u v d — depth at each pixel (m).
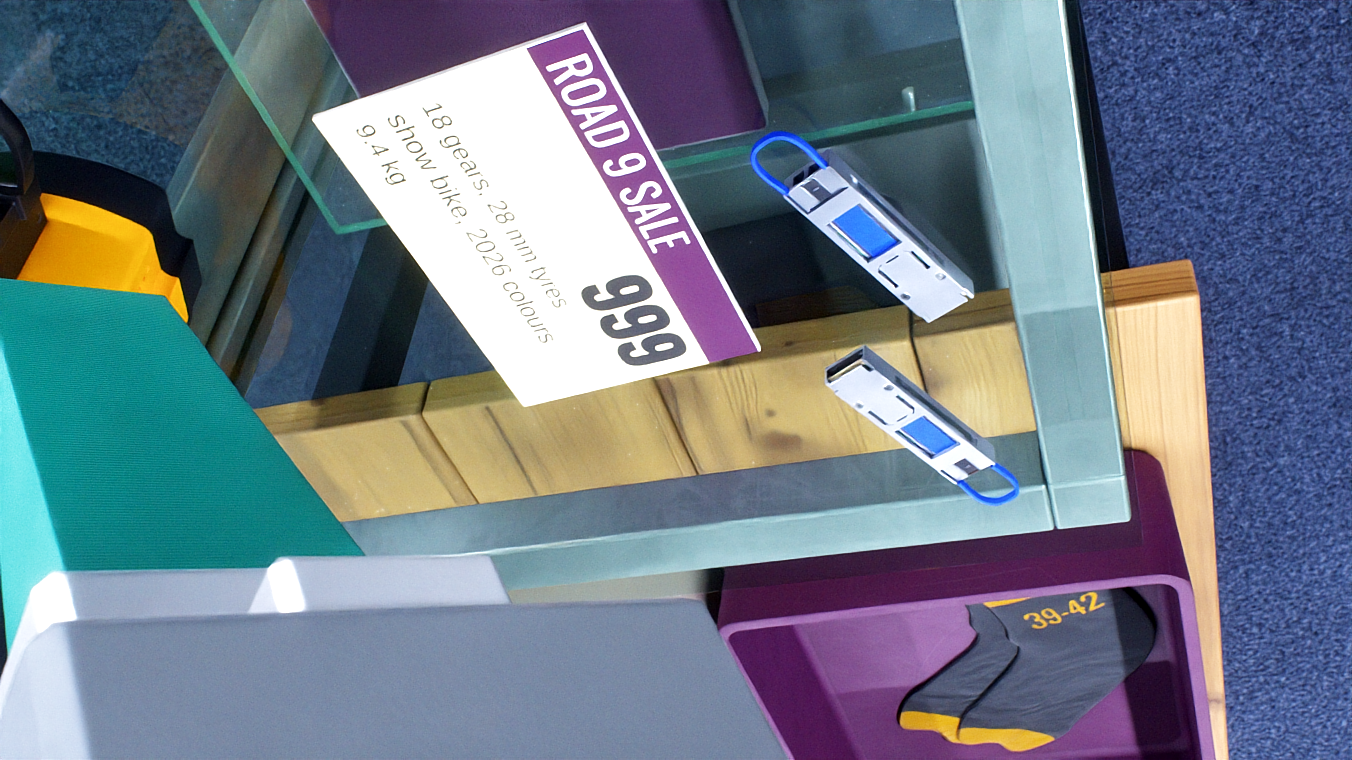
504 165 0.440
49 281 0.424
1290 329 1.788
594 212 0.451
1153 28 1.489
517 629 0.085
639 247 0.460
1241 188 1.632
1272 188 1.628
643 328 0.488
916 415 0.500
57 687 0.068
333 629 0.078
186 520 0.112
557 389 0.516
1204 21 1.477
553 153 0.435
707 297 0.474
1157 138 1.592
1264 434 1.937
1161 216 1.674
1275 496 2.031
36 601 0.092
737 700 0.090
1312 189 1.624
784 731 0.919
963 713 1.025
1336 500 2.026
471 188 0.448
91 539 0.105
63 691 0.068
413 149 0.439
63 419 0.119
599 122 0.424
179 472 0.118
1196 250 1.707
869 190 0.435
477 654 0.082
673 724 0.086
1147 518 0.773
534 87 0.417
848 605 0.799
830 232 0.441
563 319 0.489
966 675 0.988
